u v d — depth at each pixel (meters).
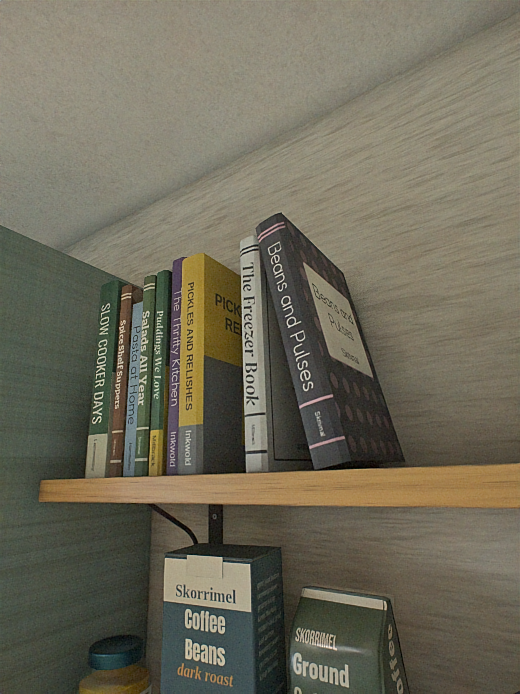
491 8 0.490
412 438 0.453
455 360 0.447
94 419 0.470
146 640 0.586
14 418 0.491
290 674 0.359
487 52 0.505
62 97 0.586
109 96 0.586
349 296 0.493
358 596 0.371
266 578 0.404
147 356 0.449
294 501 0.299
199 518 0.586
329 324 0.383
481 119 0.490
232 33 0.508
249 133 0.659
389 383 0.481
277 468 0.353
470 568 0.398
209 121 0.634
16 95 0.580
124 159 0.704
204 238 0.711
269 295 0.400
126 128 0.641
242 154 0.701
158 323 0.452
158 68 0.549
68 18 0.485
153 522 0.632
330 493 0.286
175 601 0.411
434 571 0.414
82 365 0.580
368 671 0.325
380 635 0.339
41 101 0.591
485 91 0.495
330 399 0.319
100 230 0.902
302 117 0.632
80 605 0.516
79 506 0.539
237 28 0.503
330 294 0.425
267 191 0.655
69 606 0.504
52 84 0.566
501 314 0.432
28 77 0.555
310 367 0.333
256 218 0.655
